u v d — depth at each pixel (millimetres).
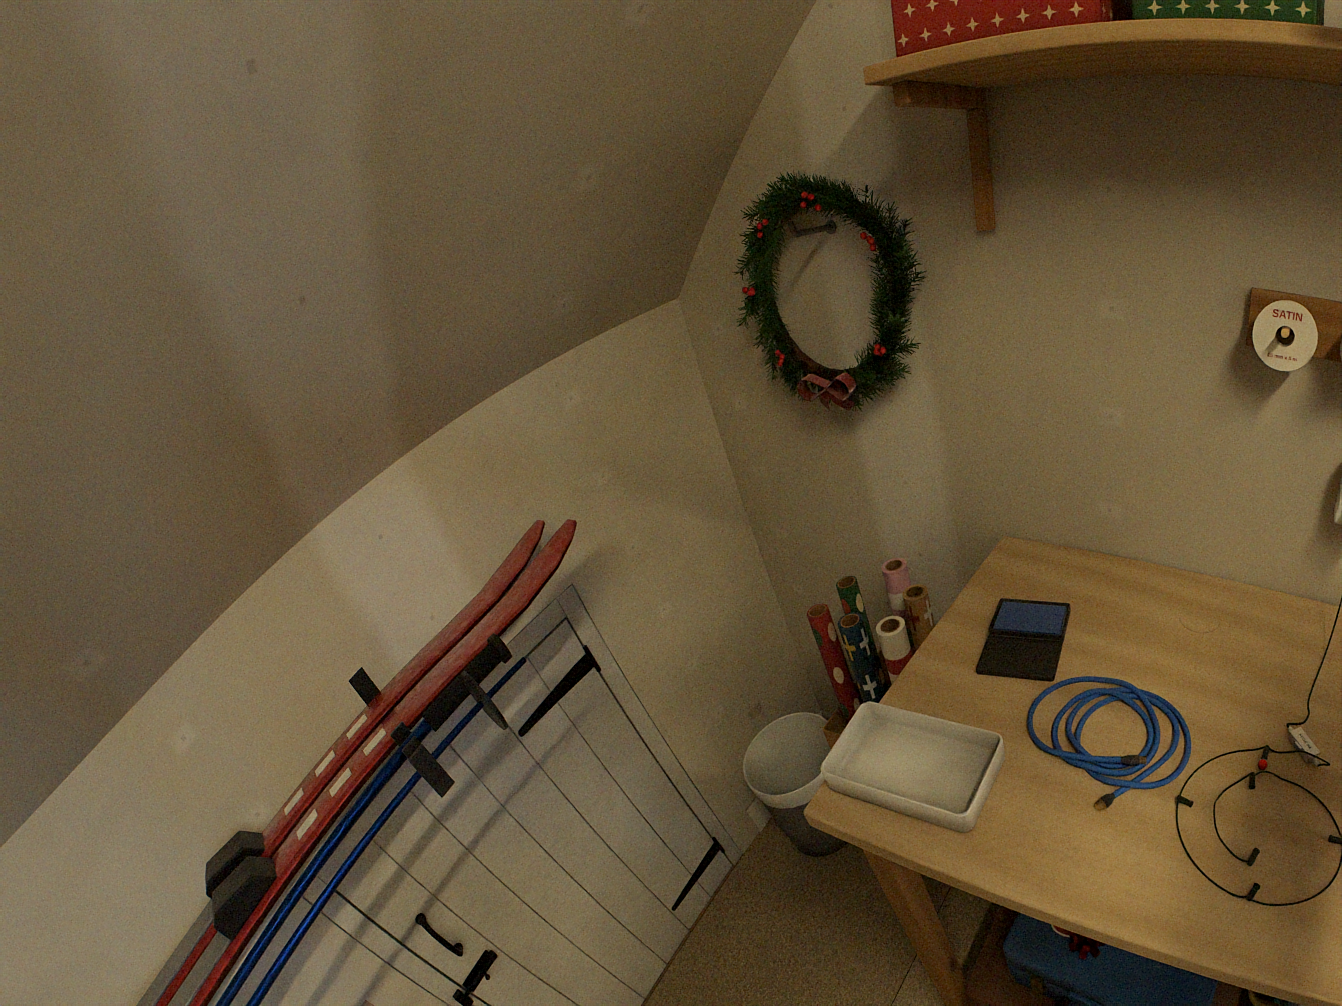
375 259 309
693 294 920
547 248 543
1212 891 589
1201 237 622
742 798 1481
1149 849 627
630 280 765
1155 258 660
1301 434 741
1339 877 585
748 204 767
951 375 881
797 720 1474
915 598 1018
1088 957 1005
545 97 349
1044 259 710
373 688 578
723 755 1387
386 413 470
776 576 1395
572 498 863
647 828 1190
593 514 913
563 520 857
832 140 664
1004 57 402
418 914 681
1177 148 557
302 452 363
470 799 773
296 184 179
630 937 1174
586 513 899
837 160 685
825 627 1021
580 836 1017
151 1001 218
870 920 1388
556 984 980
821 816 675
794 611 1461
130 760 233
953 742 733
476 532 704
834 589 1342
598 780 1045
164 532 215
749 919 1391
